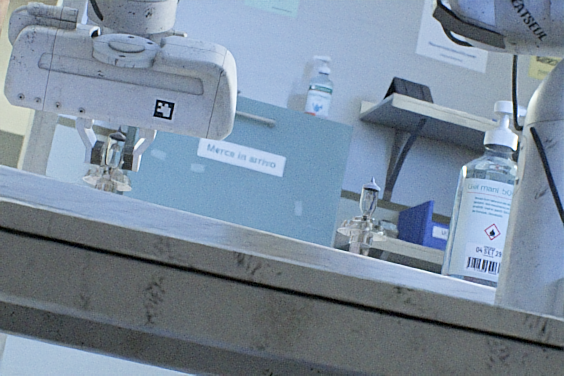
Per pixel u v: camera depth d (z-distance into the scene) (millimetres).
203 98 1214
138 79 1213
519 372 816
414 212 3690
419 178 3864
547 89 995
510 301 966
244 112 3561
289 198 3559
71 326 1078
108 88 1215
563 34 1016
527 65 4002
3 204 803
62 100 1222
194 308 805
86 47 1200
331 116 3823
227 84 1202
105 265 804
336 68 3847
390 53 3895
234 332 804
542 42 1032
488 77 3963
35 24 1209
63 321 1078
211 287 808
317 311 811
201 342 826
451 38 1080
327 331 810
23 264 800
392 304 814
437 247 3581
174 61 1191
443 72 3929
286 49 3817
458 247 1286
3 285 796
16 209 803
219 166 3524
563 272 949
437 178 3878
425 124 3758
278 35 3817
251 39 3795
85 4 3683
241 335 804
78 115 1228
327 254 1188
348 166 3815
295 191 3566
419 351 813
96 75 1214
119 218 1146
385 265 1200
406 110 3666
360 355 809
